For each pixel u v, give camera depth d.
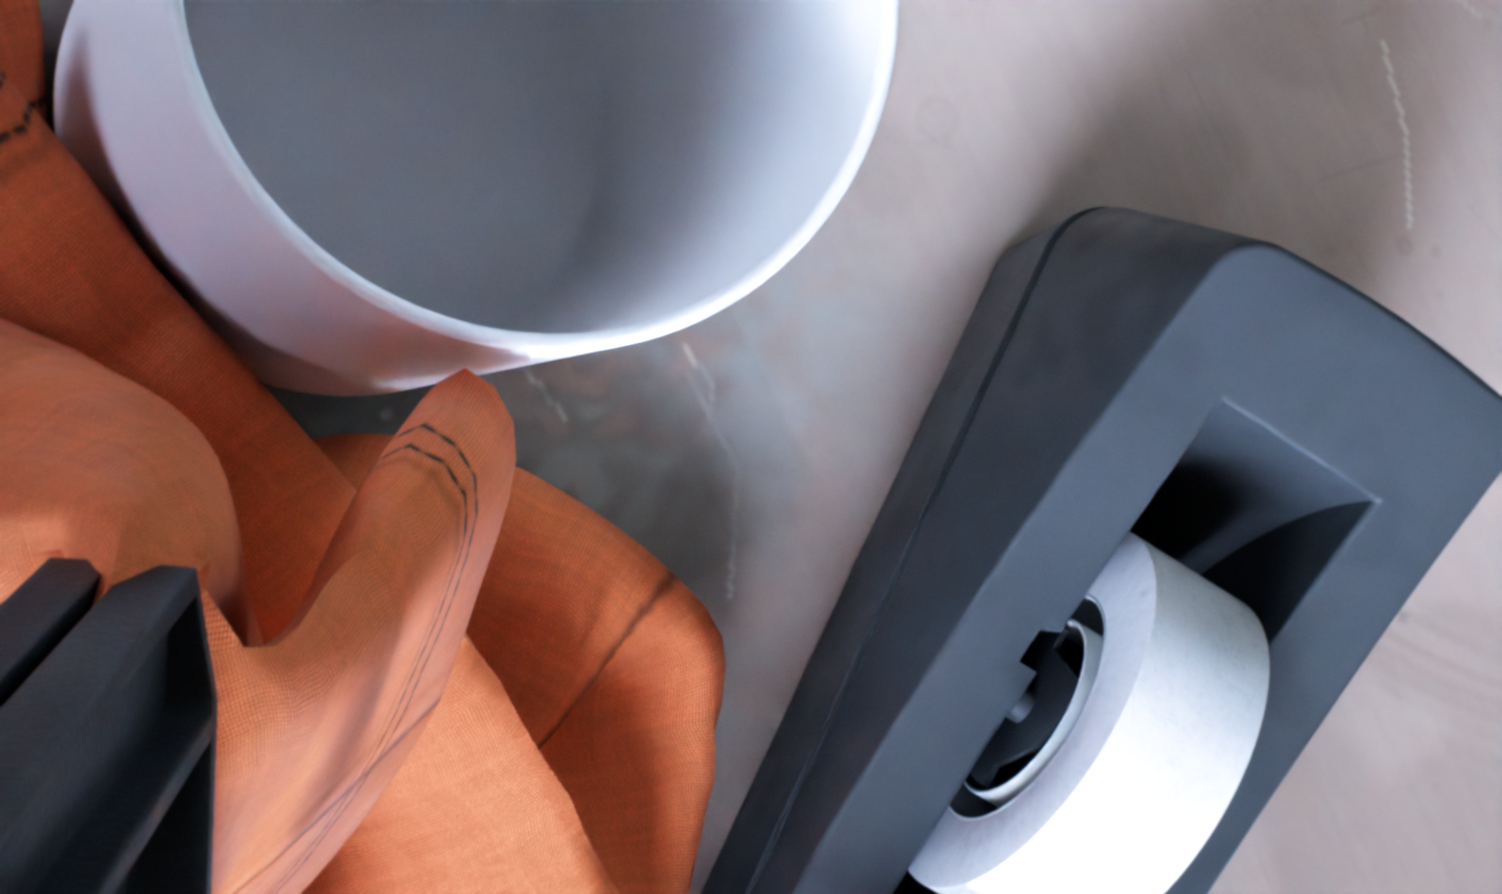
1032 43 0.408
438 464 0.249
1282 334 0.350
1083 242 0.374
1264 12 0.422
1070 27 0.410
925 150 0.402
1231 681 0.347
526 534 0.359
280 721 0.209
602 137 0.368
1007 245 0.406
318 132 0.367
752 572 0.390
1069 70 0.410
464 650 0.331
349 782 0.260
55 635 0.180
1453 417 0.357
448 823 0.340
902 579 0.369
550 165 0.375
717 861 0.385
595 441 0.383
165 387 0.305
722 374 0.390
